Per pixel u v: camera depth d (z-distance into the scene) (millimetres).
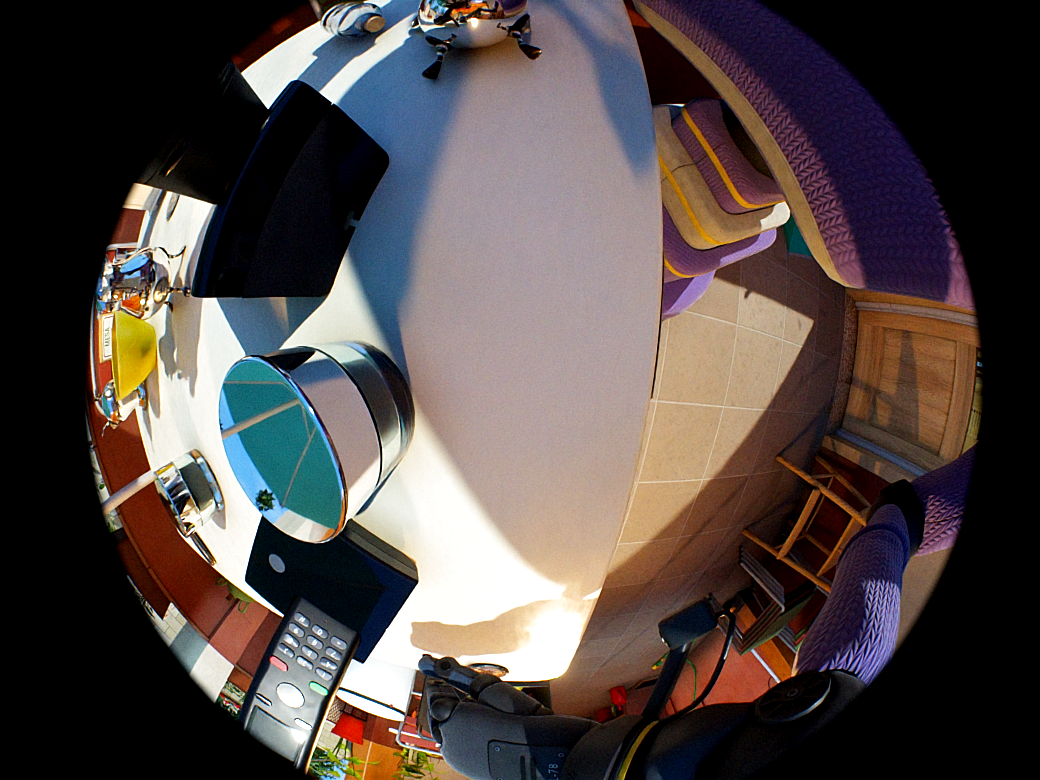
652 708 54
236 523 140
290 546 98
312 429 58
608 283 116
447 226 106
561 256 112
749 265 821
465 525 139
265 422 57
